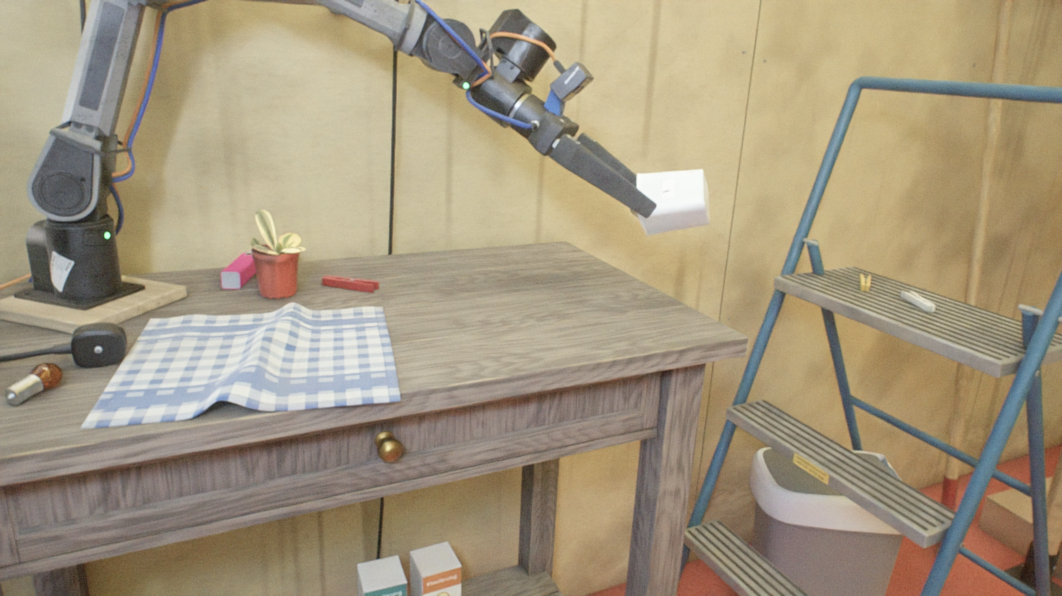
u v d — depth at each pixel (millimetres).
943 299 1162
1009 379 1963
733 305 1430
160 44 773
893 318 1061
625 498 1457
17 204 865
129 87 879
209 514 635
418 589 1109
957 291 1741
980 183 1491
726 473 1569
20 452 515
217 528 642
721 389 1485
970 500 952
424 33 799
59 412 571
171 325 748
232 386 592
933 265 1671
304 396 613
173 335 721
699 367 822
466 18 1033
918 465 1892
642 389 816
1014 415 930
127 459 547
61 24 832
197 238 963
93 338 640
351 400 610
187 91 907
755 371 1301
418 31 789
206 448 570
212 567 1111
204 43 900
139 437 546
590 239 1236
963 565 1639
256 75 936
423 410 646
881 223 1549
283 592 1178
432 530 1272
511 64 834
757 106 1309
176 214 943
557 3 1086
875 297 1159
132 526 608
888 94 1445
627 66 1169
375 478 697
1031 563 1571
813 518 1296
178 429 557
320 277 931
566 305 872
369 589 1053
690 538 1308
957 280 1728
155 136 907
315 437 663
